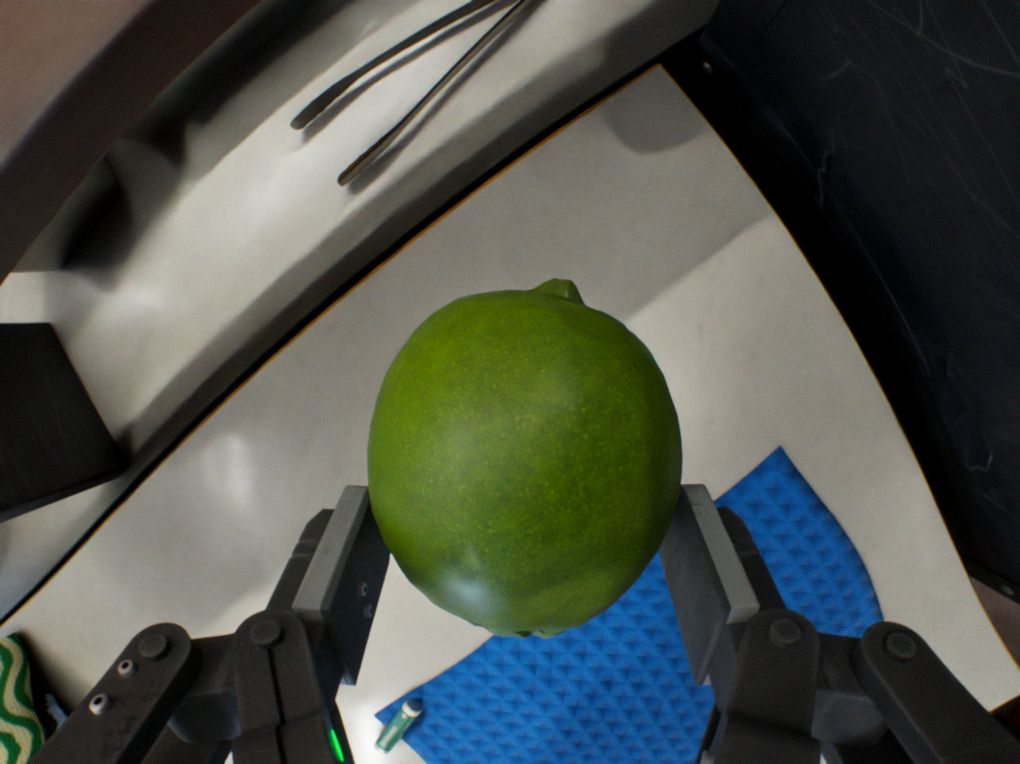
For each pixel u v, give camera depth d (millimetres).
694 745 262
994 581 270
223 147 293
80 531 329
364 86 284
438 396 85
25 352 278
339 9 280
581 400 82
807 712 57
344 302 248
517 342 87
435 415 84
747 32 194
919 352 233
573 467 80
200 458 261
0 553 339
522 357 86
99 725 55
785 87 201
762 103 226
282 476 259
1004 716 1164
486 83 280
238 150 293
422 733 270
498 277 242
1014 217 134
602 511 81
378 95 285
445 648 263
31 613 285
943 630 246
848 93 169
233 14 88
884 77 147
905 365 254
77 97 78
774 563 247
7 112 76
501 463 79
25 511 232
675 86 227
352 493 108
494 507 79
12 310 315
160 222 300
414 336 99
